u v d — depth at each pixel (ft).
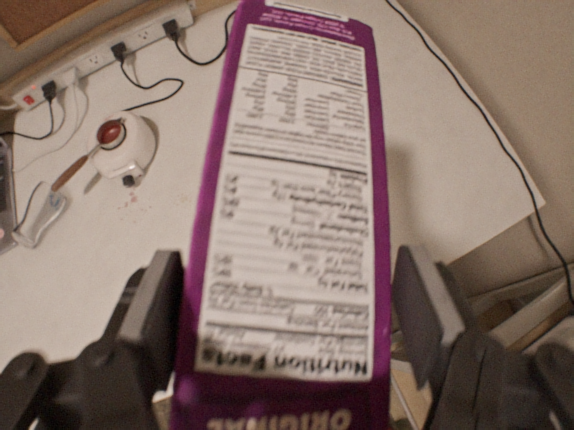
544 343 0.229
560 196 1.708
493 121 1.924
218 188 0.374
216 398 0.306
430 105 1.967
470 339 0.243
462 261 3.189
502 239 2.444
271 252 0.362
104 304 1.742
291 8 0.495
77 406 0.227
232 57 0.440
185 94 2.067
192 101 2.049
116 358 0.237
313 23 0.491
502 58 1.690
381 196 0.408
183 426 0.292
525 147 1.844
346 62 0.475
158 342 0.287
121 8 2.017
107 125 1.806
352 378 0.333
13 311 1.748
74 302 1.751
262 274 0.353
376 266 0.377
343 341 0.343
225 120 0.405
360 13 2.194
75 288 1.772
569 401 0.186
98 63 2.103
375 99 0.460
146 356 0.270
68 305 1.747
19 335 1.708
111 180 1.897
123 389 0.215
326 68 0.462
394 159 1.881
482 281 2.957
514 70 1.650
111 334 0.277
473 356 0.230
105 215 1.878
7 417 0.185
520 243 2.243
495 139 1.890
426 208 1.798
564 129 1.495
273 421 0.308
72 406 0.226
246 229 0.365
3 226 1.845
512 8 1.438
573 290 1.440
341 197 0.397
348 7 2.214
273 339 0.332
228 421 0.301
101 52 2.040
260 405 0.311
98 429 0.173
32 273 1.807
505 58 1.669
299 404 0.317
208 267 0.344
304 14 0.495
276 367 0.324
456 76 2.021
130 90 2.107
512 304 2.595
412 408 2.400
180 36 2.211
